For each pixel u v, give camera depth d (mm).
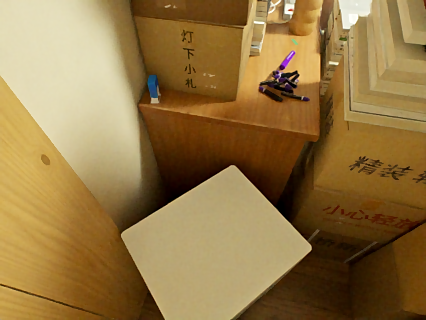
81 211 573
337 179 787
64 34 495
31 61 436
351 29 727
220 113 805
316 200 889
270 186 1045
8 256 406
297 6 990
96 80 617
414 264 828
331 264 1272
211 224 779
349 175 759
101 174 718
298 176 1104
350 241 1079
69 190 519
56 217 497
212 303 658
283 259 718
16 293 436
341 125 688
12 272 419
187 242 749
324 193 845
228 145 903
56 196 486
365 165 709
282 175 966
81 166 624
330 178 791
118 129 761
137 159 934
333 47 968
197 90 844
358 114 618
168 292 674
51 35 466
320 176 796
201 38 697
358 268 1167
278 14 1160
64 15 486
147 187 1087
